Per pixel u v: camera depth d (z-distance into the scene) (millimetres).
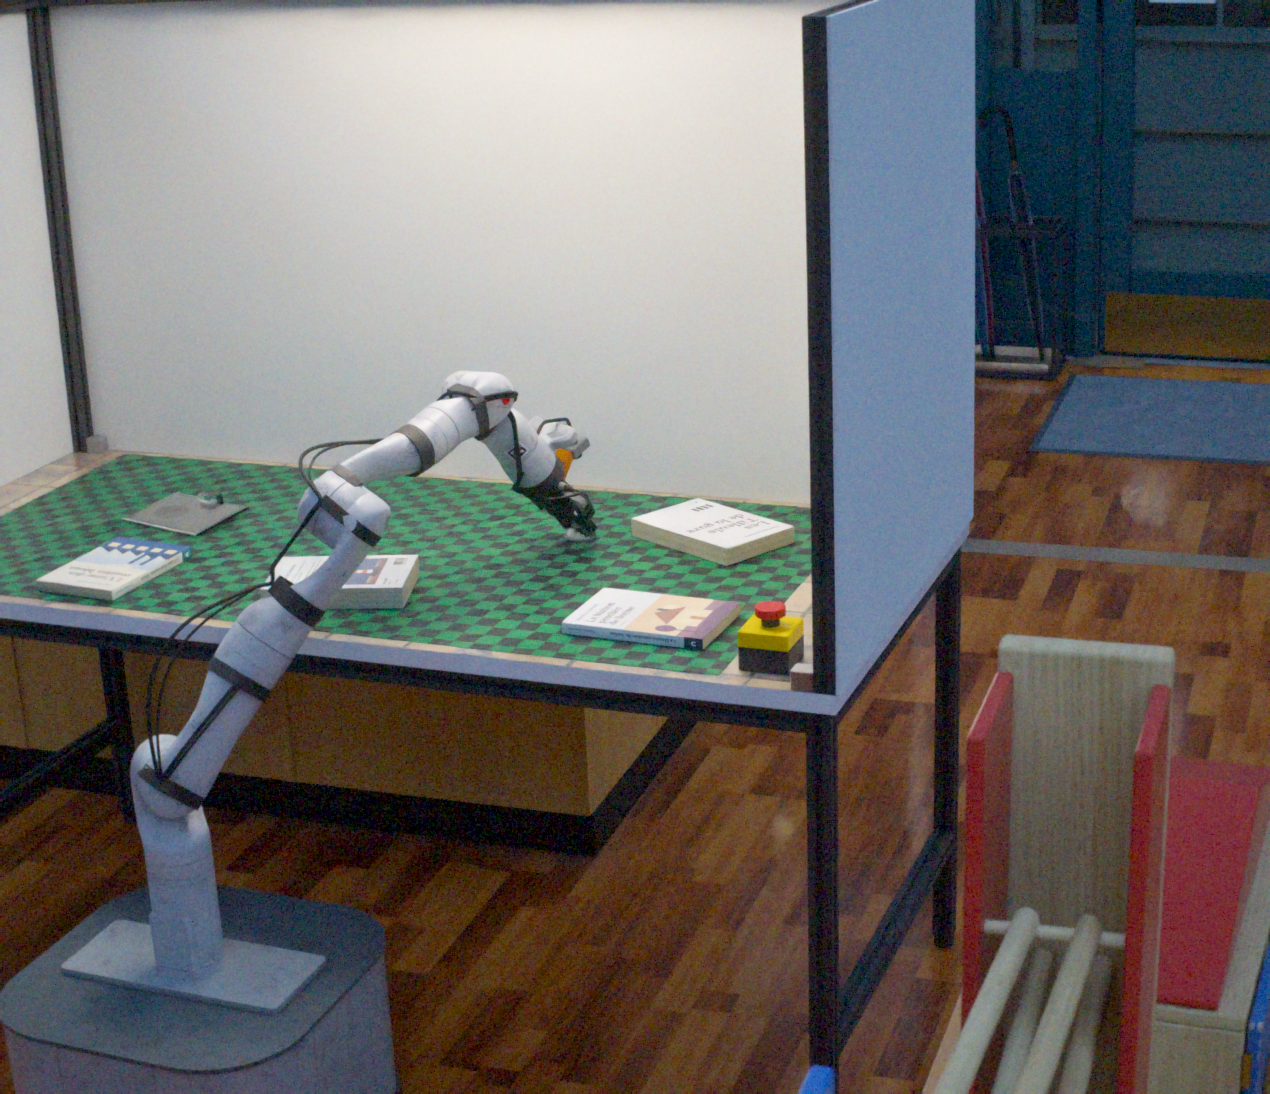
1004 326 7307
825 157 2501
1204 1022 1189
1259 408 6545
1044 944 1006
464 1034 3369
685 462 3507
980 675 4663
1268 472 5950
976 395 6825
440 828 4023
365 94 3511
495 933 3675
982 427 6479
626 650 2885
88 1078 2815
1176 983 1202
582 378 3528
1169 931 1232
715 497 3503
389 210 3561
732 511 3341
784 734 4414
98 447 3896
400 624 3011
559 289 3493
